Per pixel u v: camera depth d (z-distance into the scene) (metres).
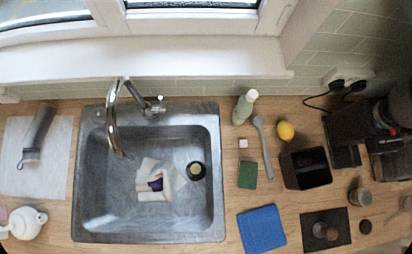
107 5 0.484
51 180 0.687
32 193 0.669
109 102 0.404
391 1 0.344
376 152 0.542
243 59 0.632
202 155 0.911
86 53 0.614
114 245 0.643
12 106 0.756
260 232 0.669
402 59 0.555
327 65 0.605
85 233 0.645
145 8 0.548
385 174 0.693
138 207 0.837
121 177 0.867
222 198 0.701
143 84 0.695
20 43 0.609
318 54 0.547
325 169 0.668
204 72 0.613
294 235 0.679
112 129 0.404
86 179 0.714
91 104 0.771
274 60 0.637
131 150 0.902
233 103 0.805
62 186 0.684
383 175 0.689
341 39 0.480
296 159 0.743
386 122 0.536
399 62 0.573
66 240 0.636
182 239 0.658
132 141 0.913
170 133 0.865
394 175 0.725
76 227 0.649
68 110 0.764
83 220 0.667
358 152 0.751
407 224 0.695
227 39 0.650
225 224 0.680
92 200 0.741
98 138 0.808
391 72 0.640
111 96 0.410
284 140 0.748
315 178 0.730
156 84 0.699
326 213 0.700
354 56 0.553
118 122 0.759
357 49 0.519
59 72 0.592
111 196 0.843
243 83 0.714
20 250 0.607
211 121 0.777
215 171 0.726
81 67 0.599
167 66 0.613
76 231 0.645
